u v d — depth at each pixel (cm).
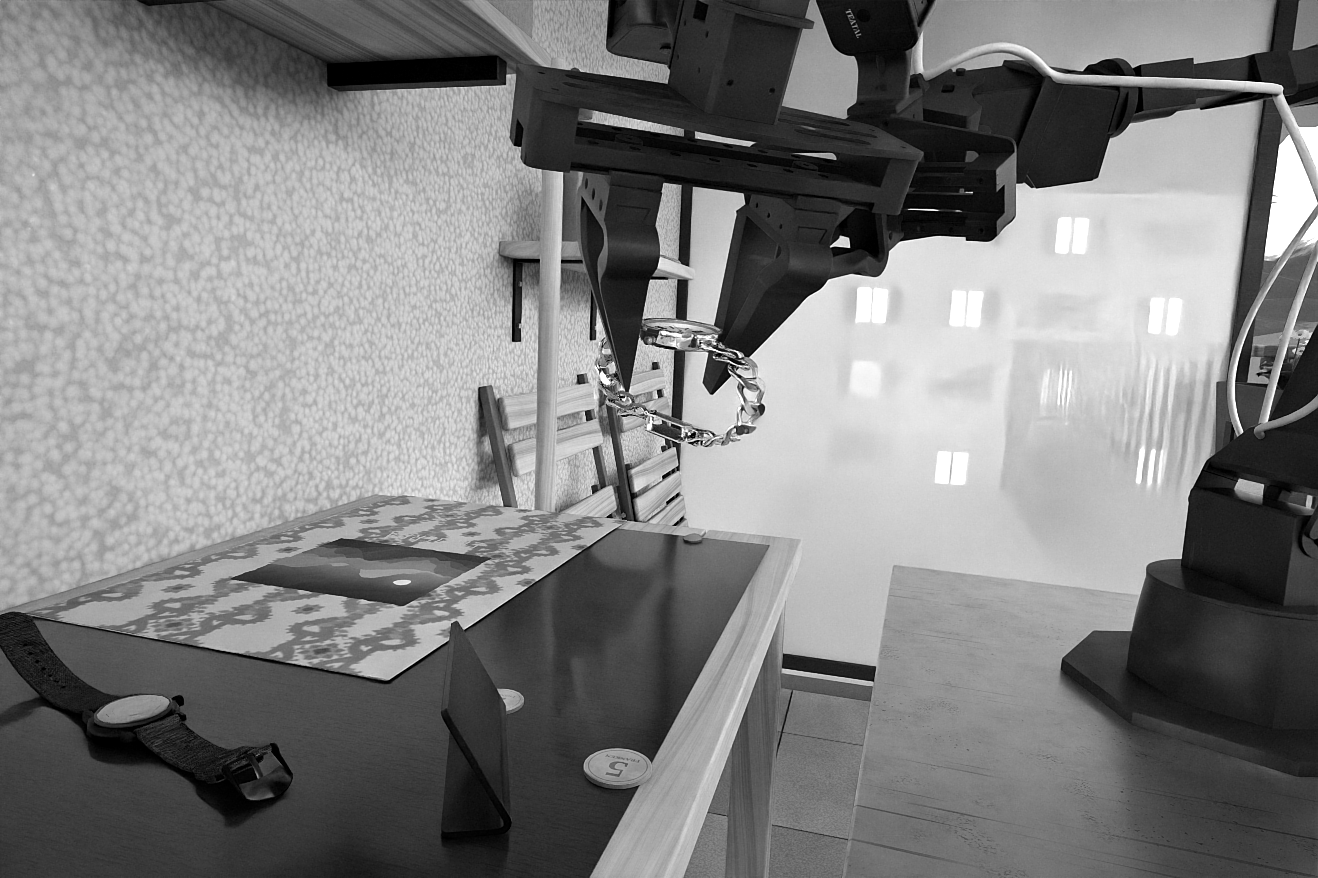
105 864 29.9
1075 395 205.2
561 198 92.4
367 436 94.0
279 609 55.8
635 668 49.0
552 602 59.9
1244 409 154.4
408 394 101.5
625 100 27.3
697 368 229.7
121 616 53.4
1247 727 50.9
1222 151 191.0
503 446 120.3
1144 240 197.3
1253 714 51.4
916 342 213.6
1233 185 191.2
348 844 31.6
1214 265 194.1
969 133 39.0
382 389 96.1
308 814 33.4
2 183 53.5
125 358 63.2
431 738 39.8
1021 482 210.8
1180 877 37.6
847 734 207.3
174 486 68.5
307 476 84.5
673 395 231.1
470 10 66.9
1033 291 204.9
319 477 86.4
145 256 64.2
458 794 34.7
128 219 62.5
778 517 228.5
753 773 79.5
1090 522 207.6
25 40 54.2
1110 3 193.4
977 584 81.3
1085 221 200.1
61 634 50.4
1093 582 209.1
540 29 130.3
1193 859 39.0
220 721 40.6
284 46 76.9
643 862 31.4
